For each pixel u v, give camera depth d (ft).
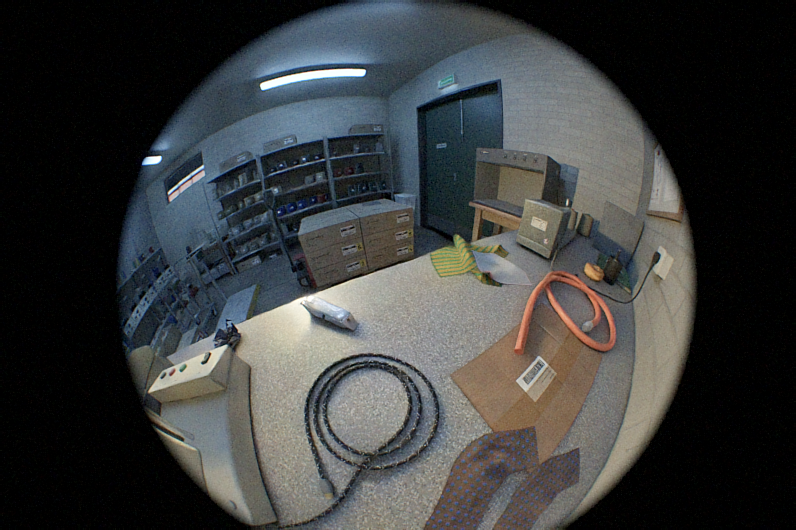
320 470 0.361
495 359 0.791
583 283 1.140
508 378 0.692
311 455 0.426
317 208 10.342
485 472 0.348
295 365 0.803
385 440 0.526
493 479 0.307
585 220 2.338
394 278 1.439
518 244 1.943
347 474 0.383
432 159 8.073
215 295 6.090
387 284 1.378
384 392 0.713
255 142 5.387
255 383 0.660
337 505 0.241
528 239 1.735
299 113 5.771
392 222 5.613
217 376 0.407
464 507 0.238
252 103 2.926
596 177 1.992
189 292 3.520
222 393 0.406
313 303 1.068
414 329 1.015
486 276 1.399
